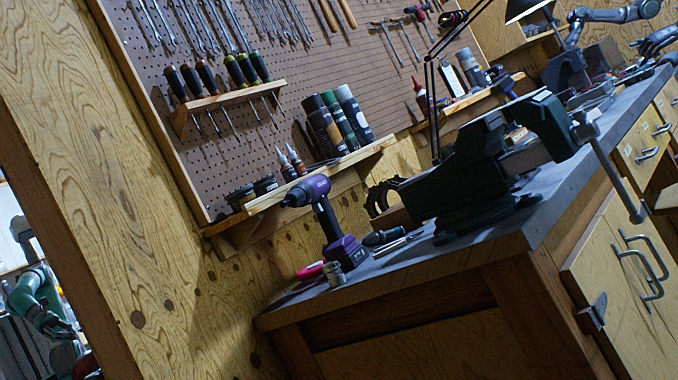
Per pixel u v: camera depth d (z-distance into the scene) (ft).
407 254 4.448
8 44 4.368
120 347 4.191
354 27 7.677
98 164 4.516
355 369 4.676
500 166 4.138
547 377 3.877
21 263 20.594
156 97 5.059
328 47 7.353
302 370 4.955
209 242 4.999
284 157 5.513
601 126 6.199
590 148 5.226
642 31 13.057
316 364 4.863
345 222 6.448
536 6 7.081
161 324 4.388
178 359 4.381
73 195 4.274
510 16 6.841
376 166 7.309
